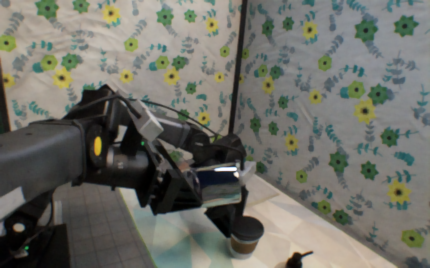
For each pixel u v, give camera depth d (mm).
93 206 729
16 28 626
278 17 895
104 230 633
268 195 897
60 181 175
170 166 445
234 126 1219
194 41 984
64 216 656
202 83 1070
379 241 625
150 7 841
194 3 926
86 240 582
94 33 766
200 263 565
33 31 656
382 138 612
